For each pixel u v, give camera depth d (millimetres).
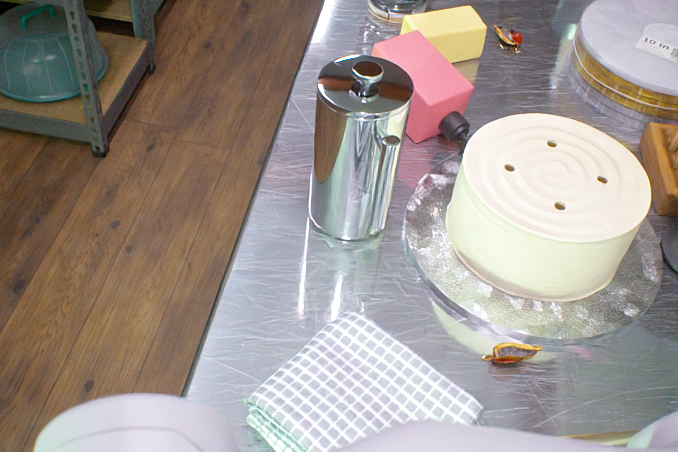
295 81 1135
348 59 836
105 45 2522
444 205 962
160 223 2171
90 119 2235
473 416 698
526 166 872
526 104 1132
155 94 2555
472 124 1093
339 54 1187
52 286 2000
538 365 826
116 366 1853
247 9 2934
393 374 726
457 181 891
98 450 233
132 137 2406
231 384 787
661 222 985
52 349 1873
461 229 884
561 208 841
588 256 817
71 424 242
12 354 1857
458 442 232
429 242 919
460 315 865
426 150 1049
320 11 1266
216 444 248
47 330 1909
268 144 2424
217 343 819
